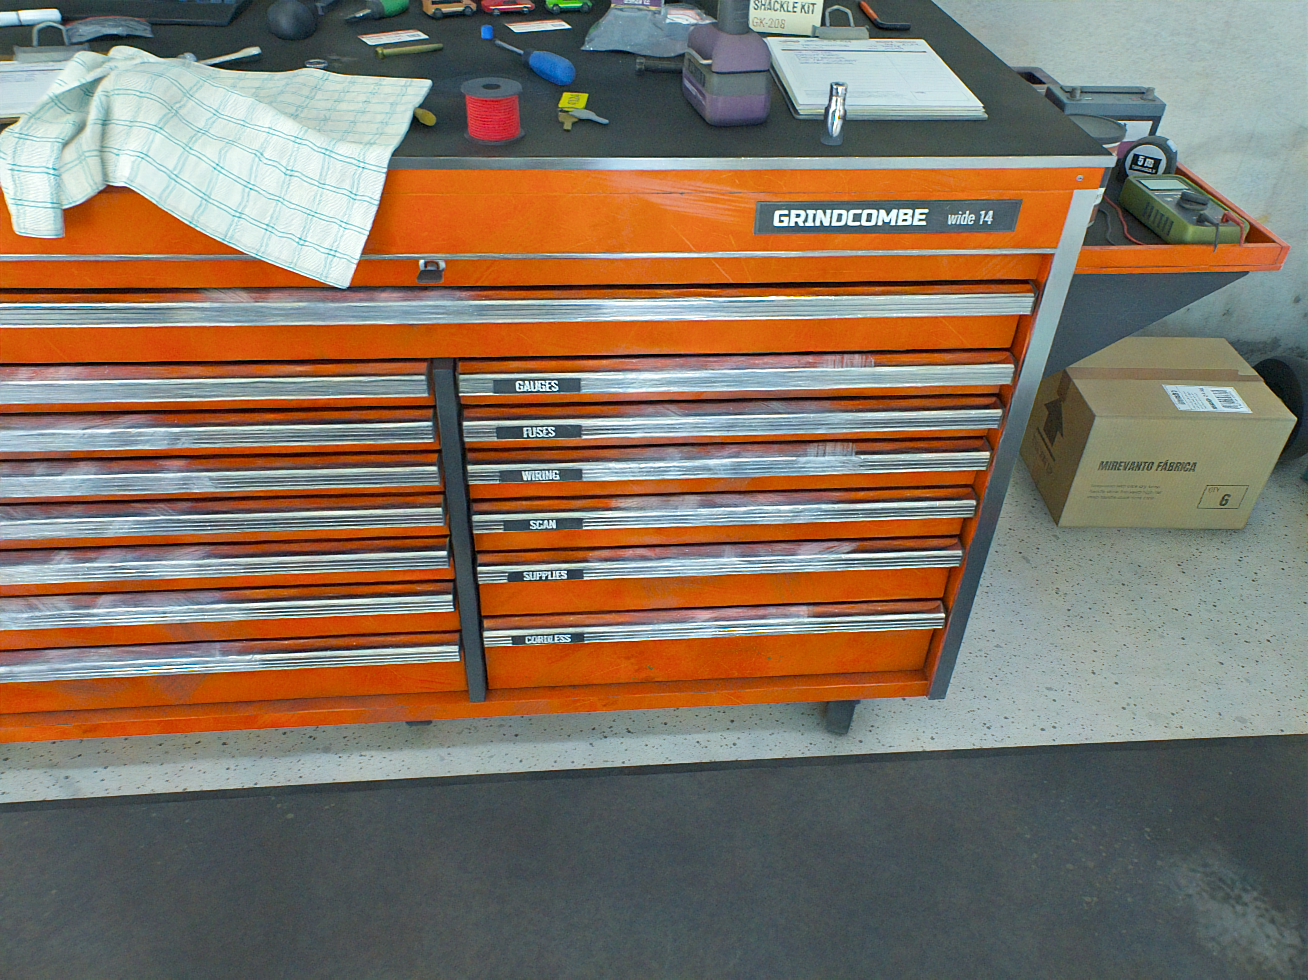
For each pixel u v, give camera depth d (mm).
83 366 1282
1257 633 2127
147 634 1559
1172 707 1964
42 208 1090
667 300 1265
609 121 1231
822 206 1197
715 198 1181
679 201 1179
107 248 1155
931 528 1571
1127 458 2259
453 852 1667
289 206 1130
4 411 1312
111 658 1552
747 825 1723
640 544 1539
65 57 1302
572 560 1517
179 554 1452
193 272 1215
